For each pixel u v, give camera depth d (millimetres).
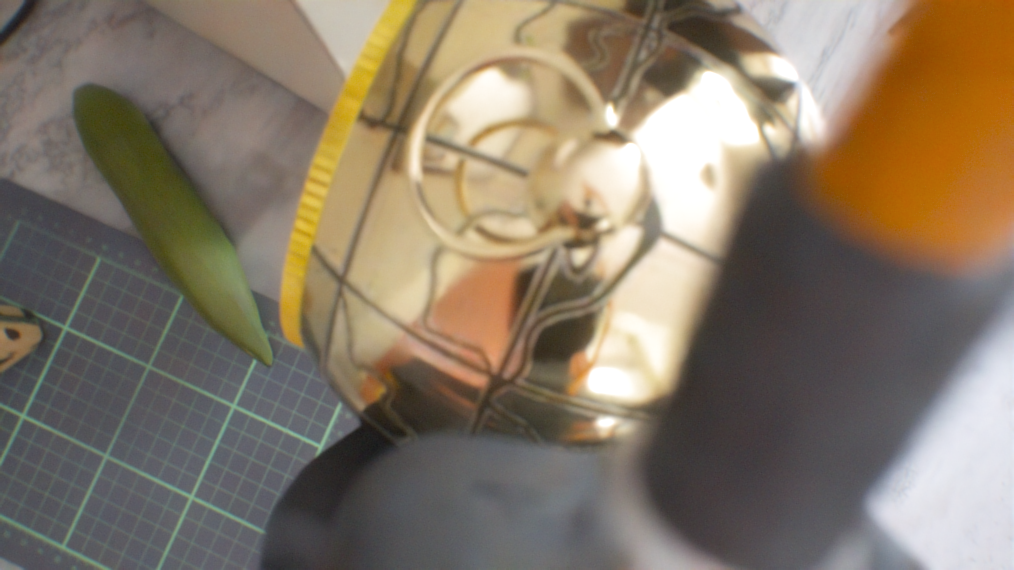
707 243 110
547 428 119
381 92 119
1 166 402
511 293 109
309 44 267
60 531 377
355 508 52
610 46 112
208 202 393
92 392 383
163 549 373
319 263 125
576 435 120
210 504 374
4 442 383
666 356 113
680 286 110
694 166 109
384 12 125
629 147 87
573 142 87
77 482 379
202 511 374
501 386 115
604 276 108
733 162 112
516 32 114
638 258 108
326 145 122
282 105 397
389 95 118
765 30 134
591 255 107
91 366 385
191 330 384
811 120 128
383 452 165
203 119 398
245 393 379
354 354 126
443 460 54
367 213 117
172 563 372
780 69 126
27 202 396
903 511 531
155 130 399
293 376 378
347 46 271
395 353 120
